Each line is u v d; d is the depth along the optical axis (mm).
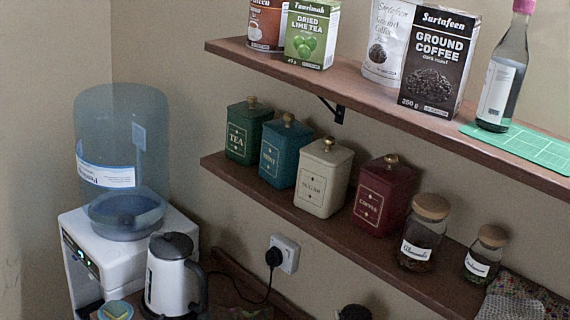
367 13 977
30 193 1730
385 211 918
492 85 709
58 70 1635
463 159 916
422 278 855
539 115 791
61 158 1776
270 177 1085
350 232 961
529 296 782
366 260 889
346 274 1218
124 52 1691
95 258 1344
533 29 760
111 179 1292
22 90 1563
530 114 802
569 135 763
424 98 776
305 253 1304
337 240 934
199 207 1608
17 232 1745
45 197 1785
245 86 1293
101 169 1280
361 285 1192
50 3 1517
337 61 1000
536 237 849
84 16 1626
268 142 1064
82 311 1647
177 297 1270
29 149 1664
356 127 1076
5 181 1637
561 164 659
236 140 1142
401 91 794
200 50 1386
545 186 624
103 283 1348
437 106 768
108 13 1689
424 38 742
